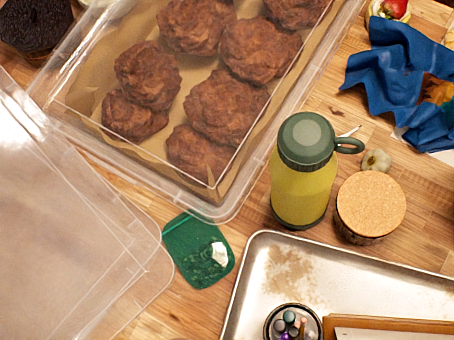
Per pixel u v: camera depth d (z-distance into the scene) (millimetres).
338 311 858
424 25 1010
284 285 877
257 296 874
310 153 637
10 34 967
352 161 937
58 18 970
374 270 872
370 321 813
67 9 975
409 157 932
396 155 935
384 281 867
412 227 894
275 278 881
